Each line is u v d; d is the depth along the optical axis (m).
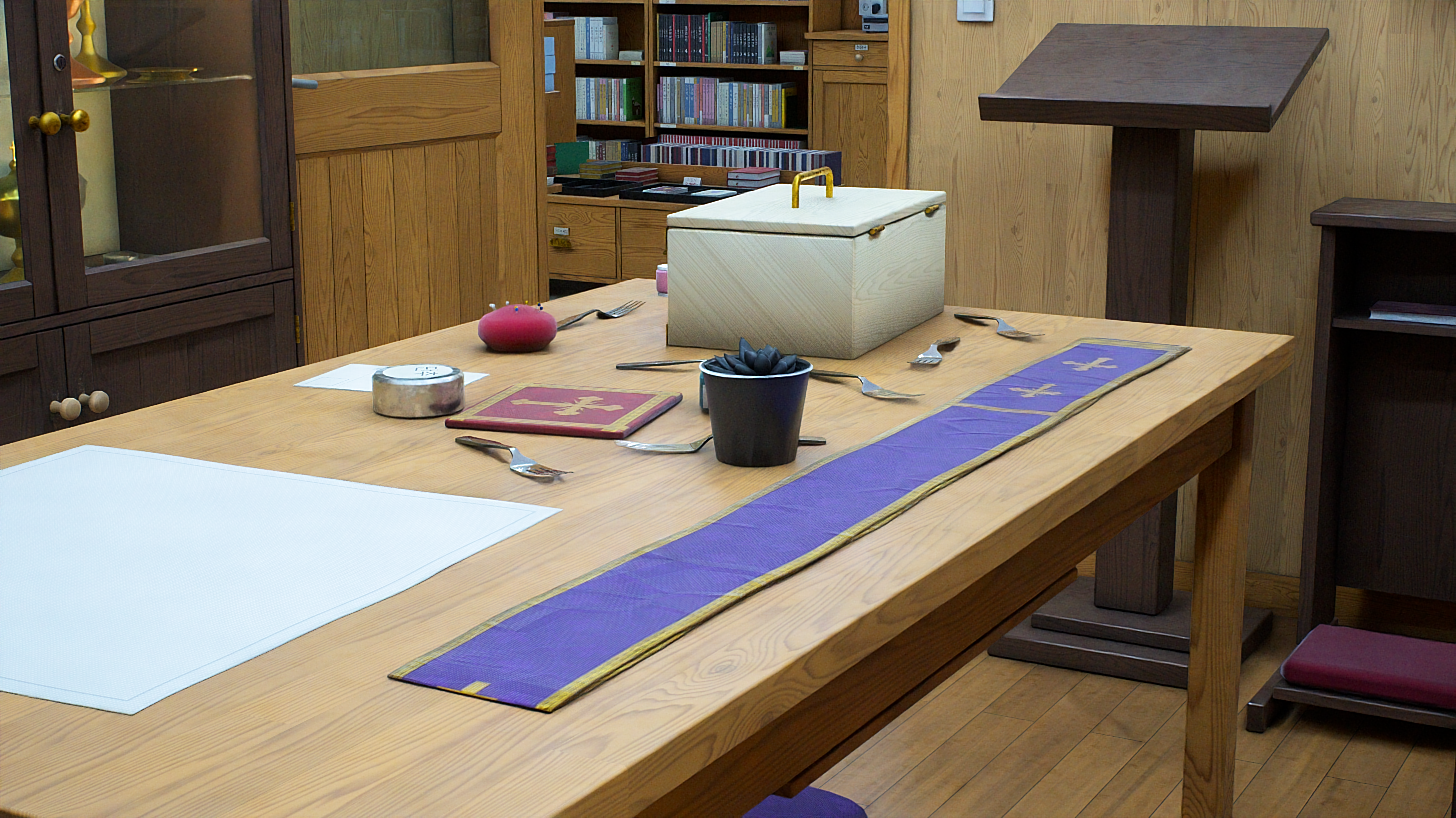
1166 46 3.650
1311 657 3.379
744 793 1.226
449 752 1.039
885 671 1.393
